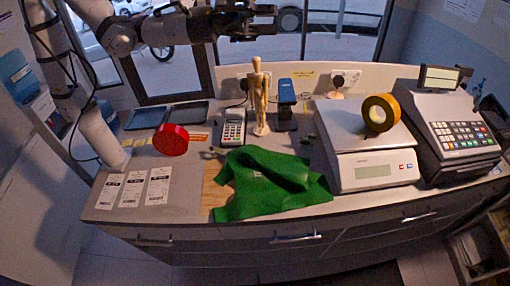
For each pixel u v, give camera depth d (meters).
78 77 1.824
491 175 0.604
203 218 0.568
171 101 2.350
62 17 1.374
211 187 0.637
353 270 1.208
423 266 1.156
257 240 0.979
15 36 0.946
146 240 0.932
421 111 0.626
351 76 0.861
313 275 1.213
